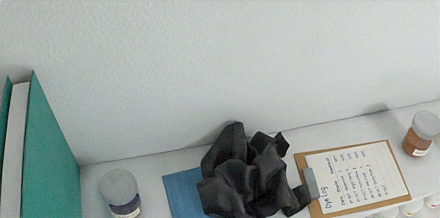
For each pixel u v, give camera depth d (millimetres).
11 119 582
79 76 676
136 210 764
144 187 837
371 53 788
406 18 729
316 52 754
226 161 789
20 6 544
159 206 810
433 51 825
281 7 655
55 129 717
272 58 743
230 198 752
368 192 816
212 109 818
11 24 563
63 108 726
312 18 686
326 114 918
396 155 877
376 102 926
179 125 835
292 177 849
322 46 745
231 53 712
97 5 578
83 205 809
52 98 700
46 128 659
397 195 808
